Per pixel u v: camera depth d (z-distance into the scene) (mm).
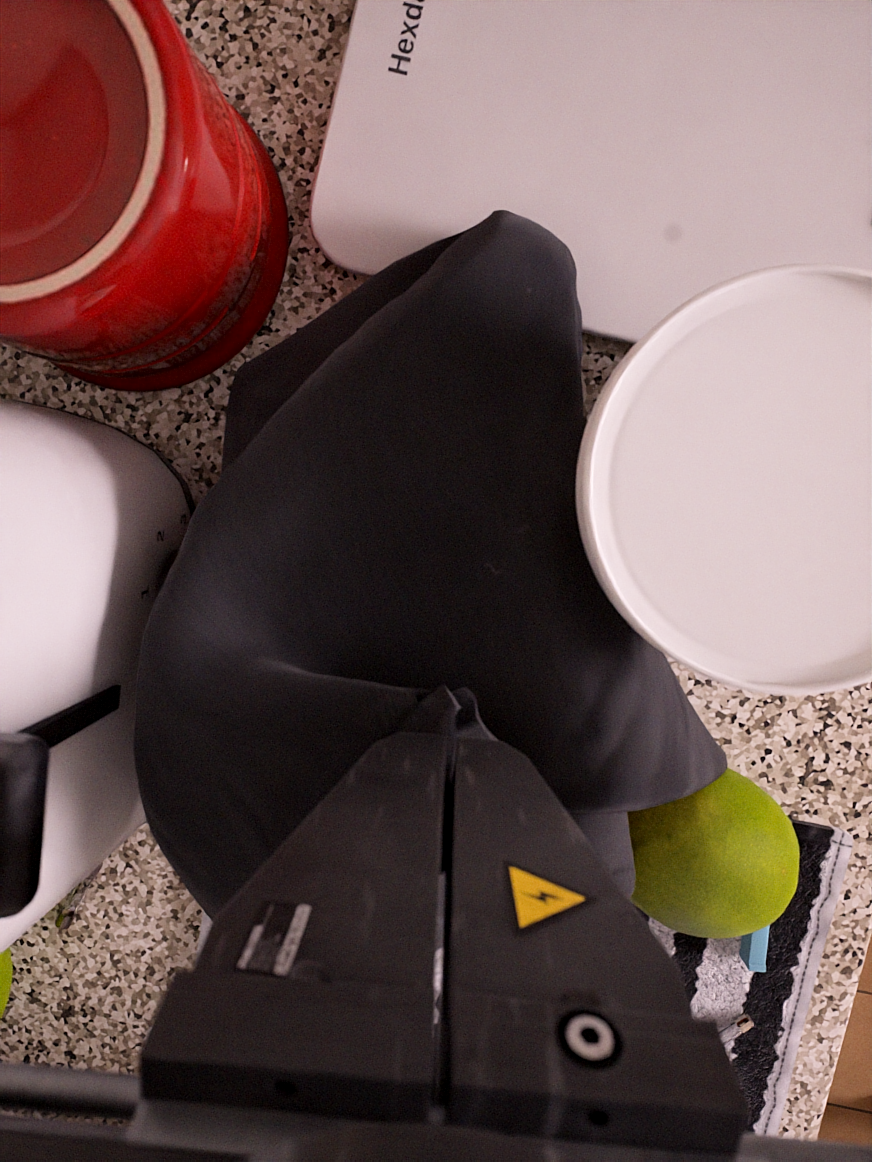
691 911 243
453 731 180
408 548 211
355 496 211
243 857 221
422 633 218
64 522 196
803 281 182
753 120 256
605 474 189
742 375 185
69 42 196
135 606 237
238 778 210
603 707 203
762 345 184
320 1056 91
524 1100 89
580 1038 95
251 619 221
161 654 208
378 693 195
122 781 245
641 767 204
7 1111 327
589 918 124
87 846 231
